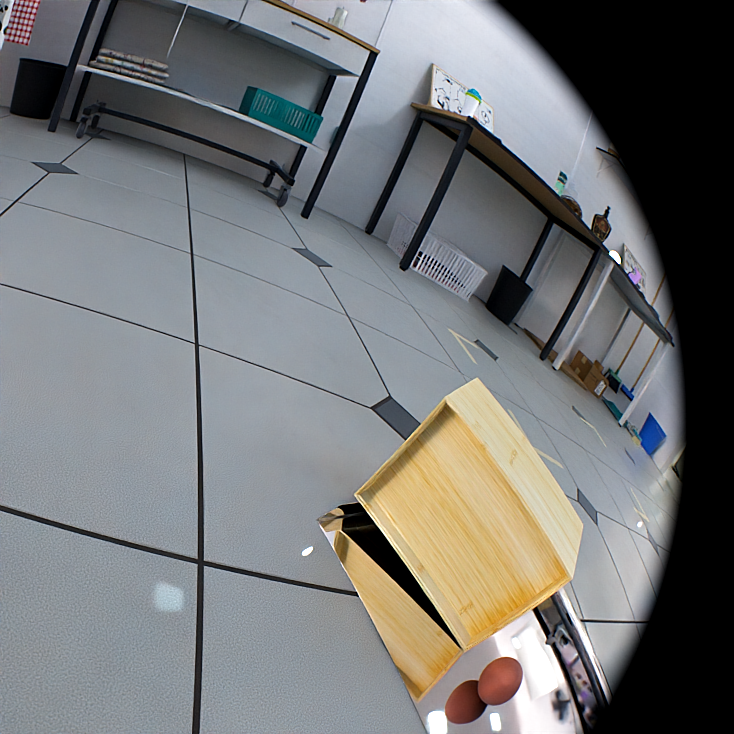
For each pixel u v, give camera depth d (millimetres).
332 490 618
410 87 1820
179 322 826
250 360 803
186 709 357
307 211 1911
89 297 800
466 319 1769
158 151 2084
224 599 450
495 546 443
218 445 616
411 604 500
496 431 462
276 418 700
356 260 1677
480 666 446
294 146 2159
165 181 1609
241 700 373
